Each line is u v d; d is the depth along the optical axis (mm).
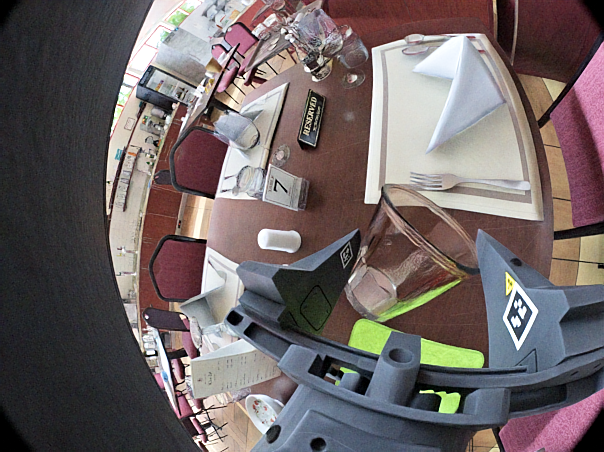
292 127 457
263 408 298
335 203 336
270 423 278
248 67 711
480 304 155
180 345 2973
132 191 2982
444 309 188
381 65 303
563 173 261
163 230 3137
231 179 618
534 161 114
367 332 250
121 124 2507
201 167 886
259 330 77
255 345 67
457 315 173
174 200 3277
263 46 699
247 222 510
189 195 3443
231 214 579
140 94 2487
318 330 93
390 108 284
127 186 2877
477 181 173
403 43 267
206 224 2520
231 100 3006
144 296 2787
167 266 802
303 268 89
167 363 1128
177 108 2994
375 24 625
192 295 881
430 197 226
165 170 1589
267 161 499
